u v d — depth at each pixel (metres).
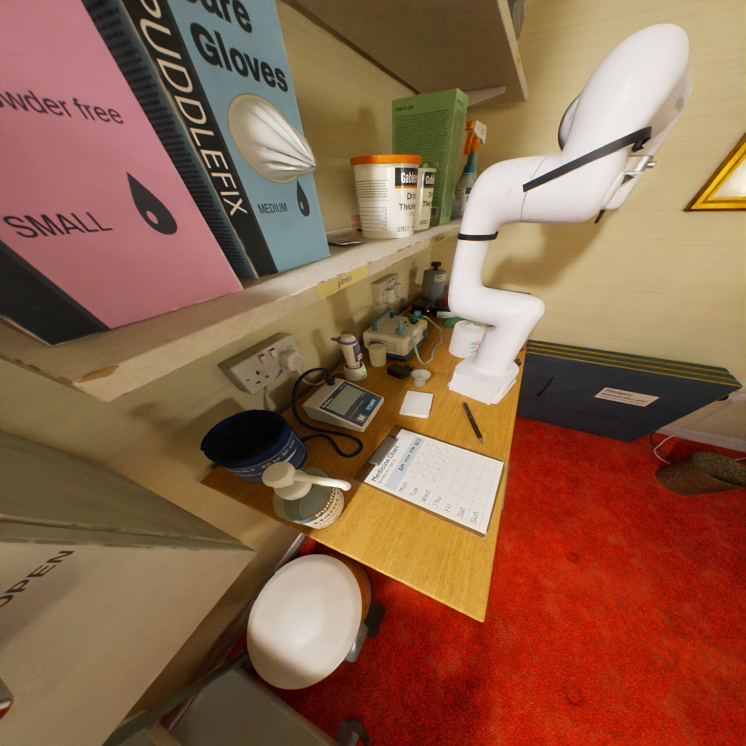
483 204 0.329
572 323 1.111
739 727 0.640
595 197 0.271
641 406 1.131
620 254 0.863
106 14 0.114
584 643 0.764
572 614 0.816
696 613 0.812
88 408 0.275
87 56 0.099
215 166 0.160
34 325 0.116
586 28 0.571
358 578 0.663
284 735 0.571
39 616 0.097
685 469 1.056
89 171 0.111
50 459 0.207
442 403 0.562
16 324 0.111
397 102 0.421
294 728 0.578
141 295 0.143
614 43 0.572
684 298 0.894
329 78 0.381
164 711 0.439
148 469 0.357
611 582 0.880
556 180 0.275
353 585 0.619
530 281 1.038
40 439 0.251
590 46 0.586
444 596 0.294
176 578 0.152
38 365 0.111
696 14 0.516
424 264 1.078
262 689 0.615
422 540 0.342
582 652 0.749
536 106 0.682
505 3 0.324
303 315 0.524
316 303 0.546
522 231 0.914
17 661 0.096
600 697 0.682
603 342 1.127
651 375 0.998
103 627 0.122
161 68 0.125
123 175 0.119
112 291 0.133
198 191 0.170
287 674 0.502
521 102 0.686
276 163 0.185
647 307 0.958
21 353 0.120
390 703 0.681
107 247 0.125
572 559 0.937
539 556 0.946
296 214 0.228
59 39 0.093
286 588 0.606
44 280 0.113
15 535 0.085
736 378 1.041
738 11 0.500
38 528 0.096
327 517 0.319
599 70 0.223
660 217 0.760
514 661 0.737
